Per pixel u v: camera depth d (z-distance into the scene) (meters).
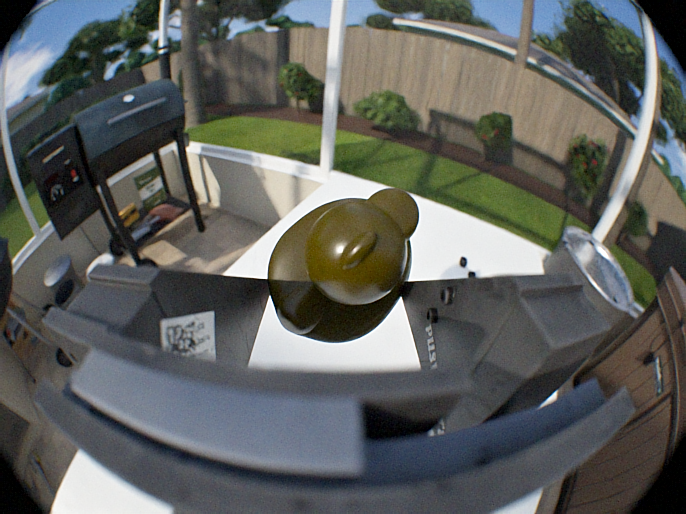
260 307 0.119
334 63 0.907
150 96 0.873
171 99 0.979
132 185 1.471
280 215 1.626
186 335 0.053
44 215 1.663
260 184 1.532
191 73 3.045
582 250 0.668
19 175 2.312
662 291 0.371
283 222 0.570
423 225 0.607
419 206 0.672
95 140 0.674
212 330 0.067
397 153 2.981
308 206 0.624
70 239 1.052
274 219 1.676
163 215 1.329
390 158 2.822
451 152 3.376
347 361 0.347
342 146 2.989
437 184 2.448
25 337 0.579
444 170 2.762
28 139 2.352
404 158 2.886
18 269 0.603
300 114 4.205
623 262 1.919
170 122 1.042
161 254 1.445
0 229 1.316
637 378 0.385
